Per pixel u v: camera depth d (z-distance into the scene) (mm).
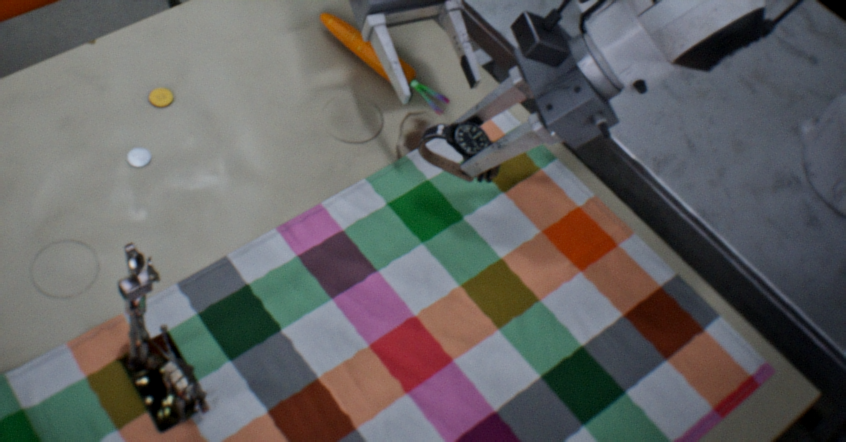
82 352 988
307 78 1257
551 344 1051
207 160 1158
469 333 1048
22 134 1152
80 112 1182
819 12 1536
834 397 1745
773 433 1014
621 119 1345
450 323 1054
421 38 1325
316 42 1299
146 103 1202
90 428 939
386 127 1219
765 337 1942
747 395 1037
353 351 1021
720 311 1101
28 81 1204
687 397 1029
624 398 1020
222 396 973
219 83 1235
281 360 1006
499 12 1455
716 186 1288
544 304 1082
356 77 1267
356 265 1088
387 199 1149
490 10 1455
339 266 1084
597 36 1004
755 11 884
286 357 1009
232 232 1098
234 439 948
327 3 1348
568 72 1022
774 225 1257
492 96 1085
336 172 1167
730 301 1862
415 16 1172
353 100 1242
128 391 967
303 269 1077
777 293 1194
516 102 1092
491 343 1044
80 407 951
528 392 1013
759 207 1273
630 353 1055
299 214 1123
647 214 1955
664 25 899
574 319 1074
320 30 1314
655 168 1296
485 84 1284
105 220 1090
